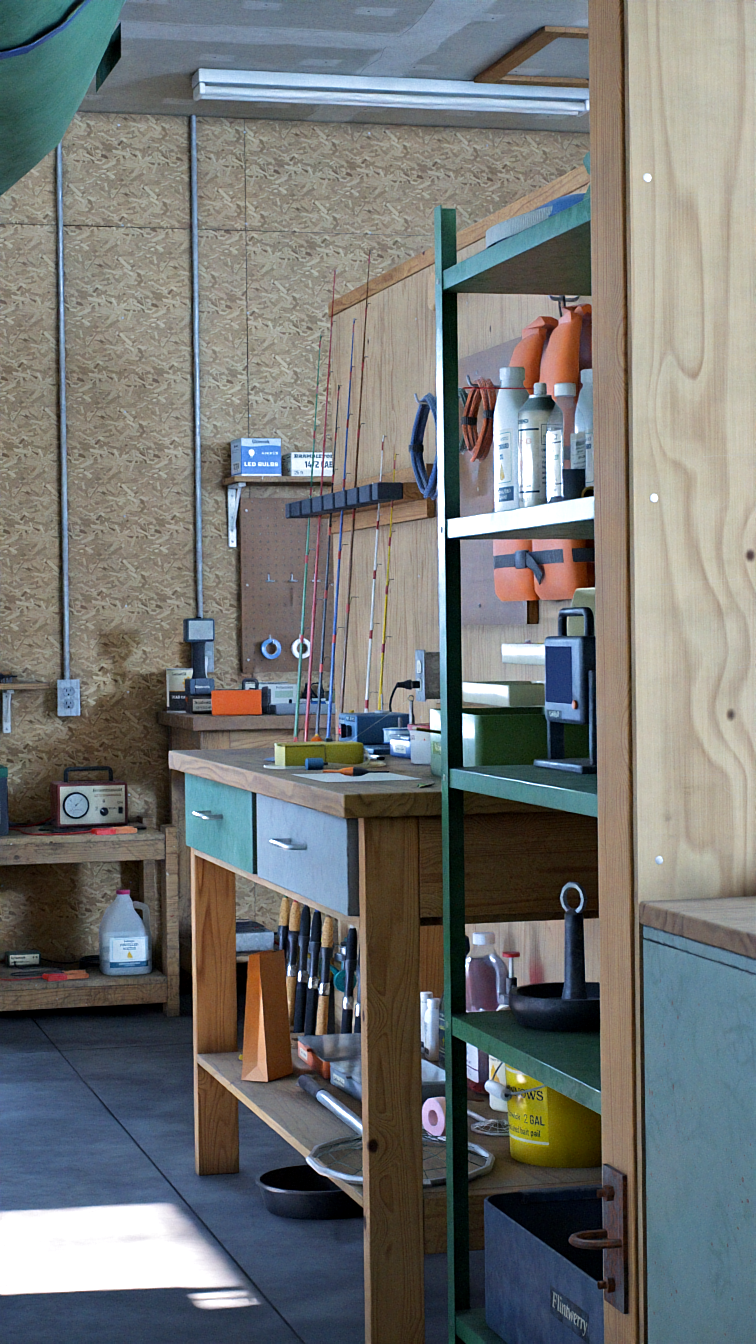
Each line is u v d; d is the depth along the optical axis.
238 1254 4.634
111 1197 5.115
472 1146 4.260
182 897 7.957
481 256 3.629
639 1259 2.147
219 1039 5.315
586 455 3.777
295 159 8.094
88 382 7.926
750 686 2.161
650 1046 2.120
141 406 7.971
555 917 4.025
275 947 7.686
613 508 2.169
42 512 7.892
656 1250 2.113
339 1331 4.118
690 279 2.143
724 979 1.961
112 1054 6.845
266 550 8.054
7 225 7.856
